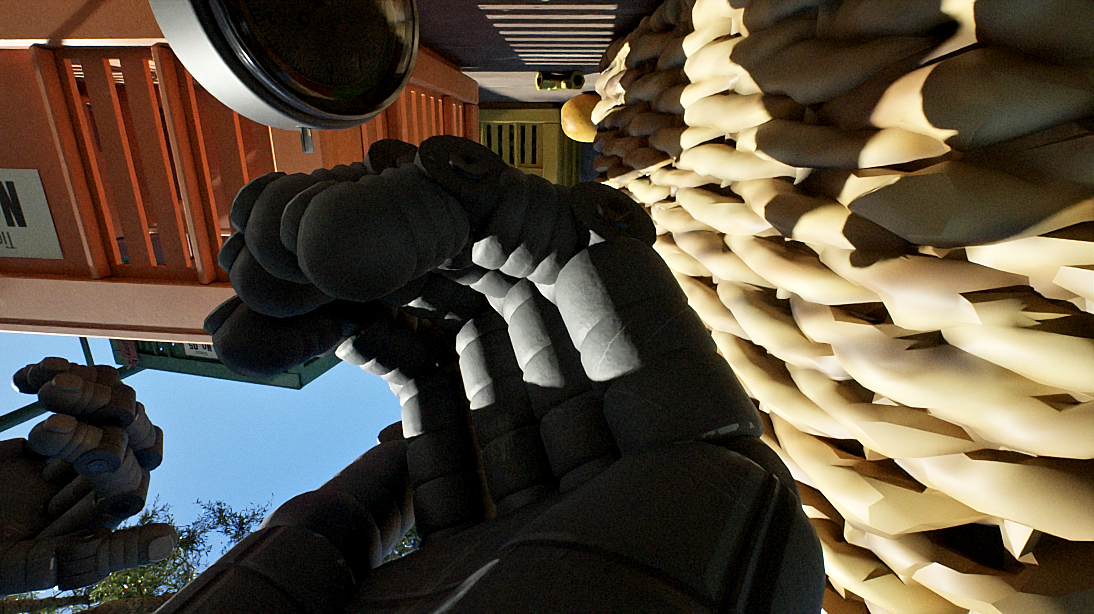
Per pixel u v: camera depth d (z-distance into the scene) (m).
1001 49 0.074
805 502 0.119
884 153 0.097
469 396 0.079
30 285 0.250
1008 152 0.077
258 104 0.121
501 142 0.841
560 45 0.356
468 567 0.054
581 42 0.345
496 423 0.071
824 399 0.109
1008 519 0.082
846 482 0.102
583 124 0.632
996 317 0.079
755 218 0.146
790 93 0.124
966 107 0.076
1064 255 0.072
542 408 0.061
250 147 0.509
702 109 0.177
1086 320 0.074
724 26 0.165
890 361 0.091
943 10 0.079
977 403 0.083
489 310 0.080
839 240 0.107
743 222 0.150
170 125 0.217
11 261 0.257
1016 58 0.072
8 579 0.149
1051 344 0.074
